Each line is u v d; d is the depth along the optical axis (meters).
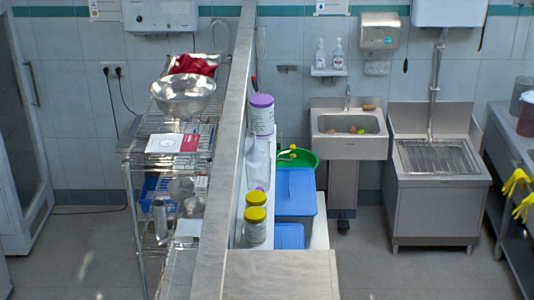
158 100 2.743
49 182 4.695
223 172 2.258
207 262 1.841
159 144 2.581
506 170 3.995
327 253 2.055
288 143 4.562
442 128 4.457
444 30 3.978
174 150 2.538
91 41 4.181
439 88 4.323
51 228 4.618
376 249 4.387
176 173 3.160
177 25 3.939
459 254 4.335
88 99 4.401
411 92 4.341
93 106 4.429
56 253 4.375
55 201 4.854
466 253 4.337
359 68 4.255
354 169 4.468
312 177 3.314
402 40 4.149
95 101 4.409
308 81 4.309
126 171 2.464
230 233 2.084
